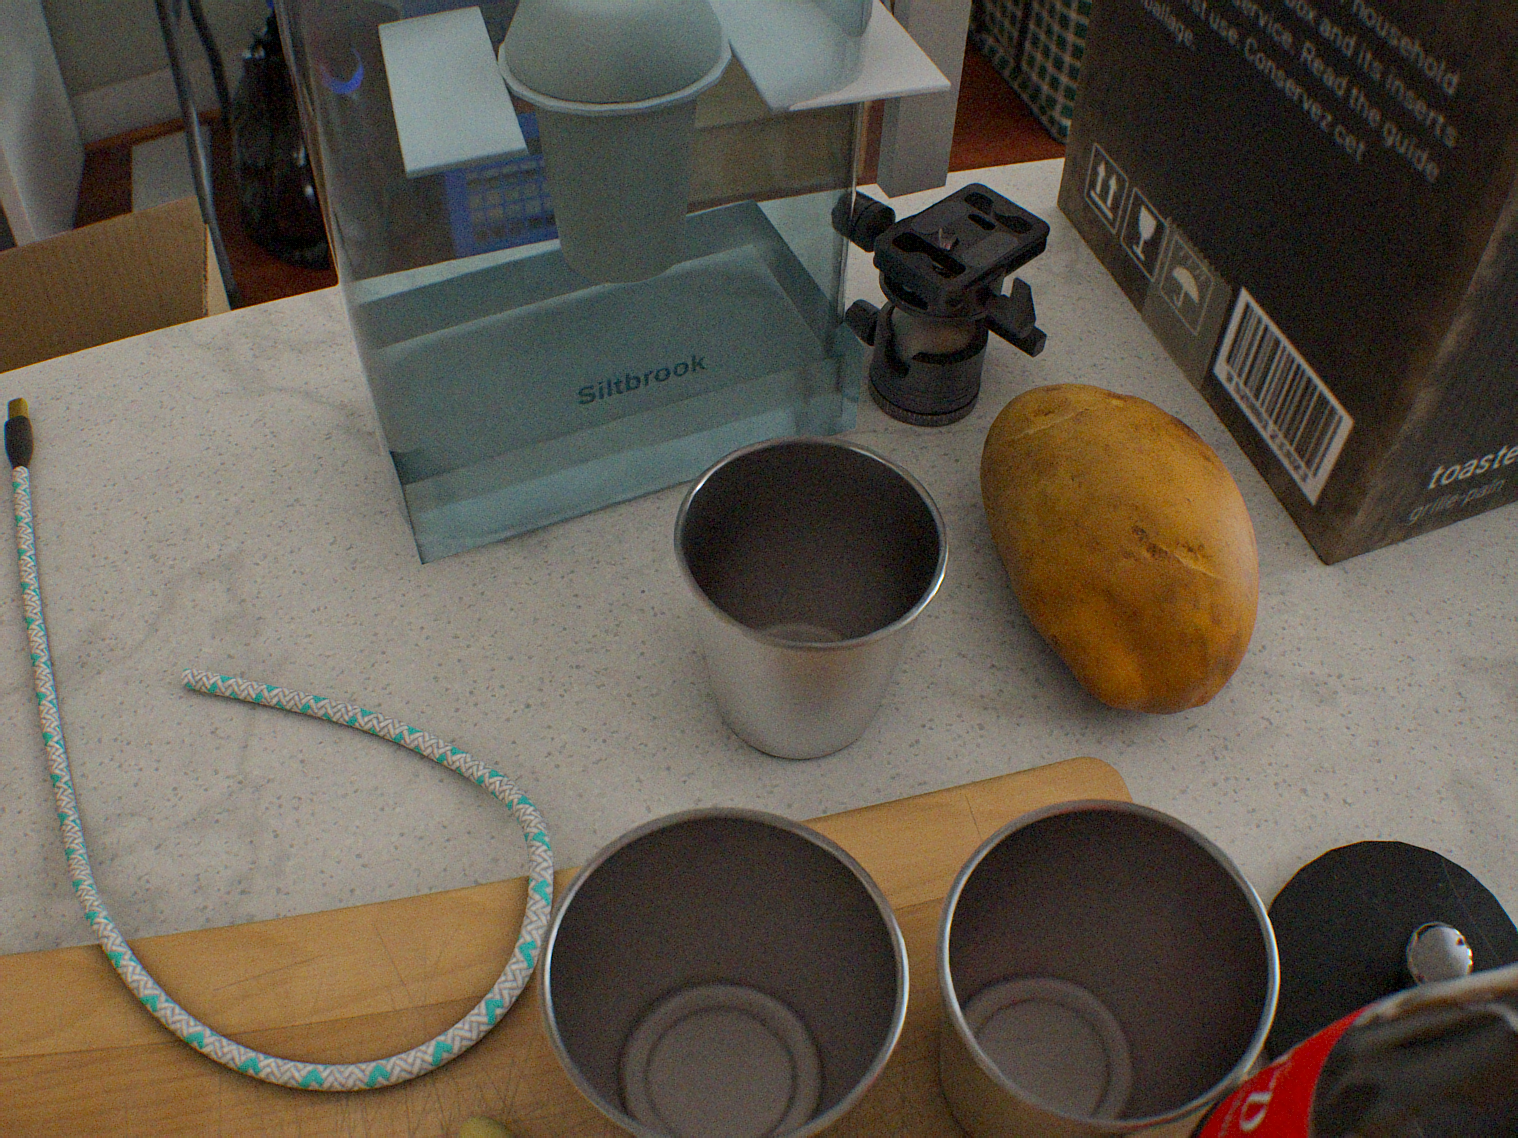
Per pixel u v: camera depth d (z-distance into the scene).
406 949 0.328
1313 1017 0.324
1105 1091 0.304
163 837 0.369
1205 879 0.271
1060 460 0.383
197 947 0.325
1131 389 0.499
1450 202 0.335
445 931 0.332
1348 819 0.379
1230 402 0.478
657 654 0.416
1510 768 0.389
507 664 0.413
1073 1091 0.304
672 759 0.392
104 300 0.800
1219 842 0.375
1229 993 0.264
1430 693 0.409
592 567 0.438
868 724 0.395
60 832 0.367
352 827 0.374
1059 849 0.284
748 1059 0.310
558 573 0.436
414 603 0.427
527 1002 0.320
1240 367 0.465
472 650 0.416
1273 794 0.385
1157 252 0.501
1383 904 0.344
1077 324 0.523
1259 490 0.467
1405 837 0.374
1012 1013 0.318
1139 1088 0.299
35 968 0.316
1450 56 0.315
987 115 2.286
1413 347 0.369
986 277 0.434
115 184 2.150
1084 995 0.321
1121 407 0.388
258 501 0.454
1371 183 0.367
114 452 0.470
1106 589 0.368
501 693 0.406
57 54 2.070
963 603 0.431
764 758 0.393
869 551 0.391
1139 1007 0.306
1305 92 0.384
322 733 0.394
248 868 0.364
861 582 0.400
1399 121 0.345
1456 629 0.427
